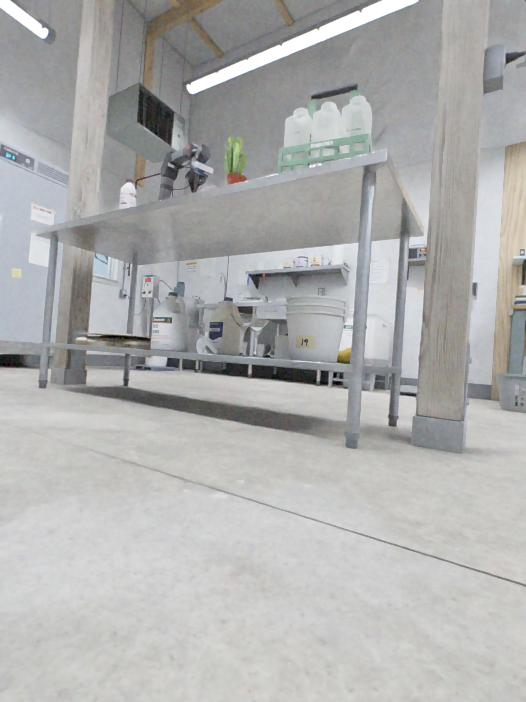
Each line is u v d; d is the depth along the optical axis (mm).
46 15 4120
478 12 1239
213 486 740
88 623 352
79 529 530
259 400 2265
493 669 331
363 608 402
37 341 3516
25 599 378
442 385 1237
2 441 956
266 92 5224
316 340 1434
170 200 1551
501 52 1229
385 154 1094
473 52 1241
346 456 1053
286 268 4668
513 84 3707
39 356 4263
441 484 857
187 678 300
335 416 1819
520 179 3669
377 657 336
